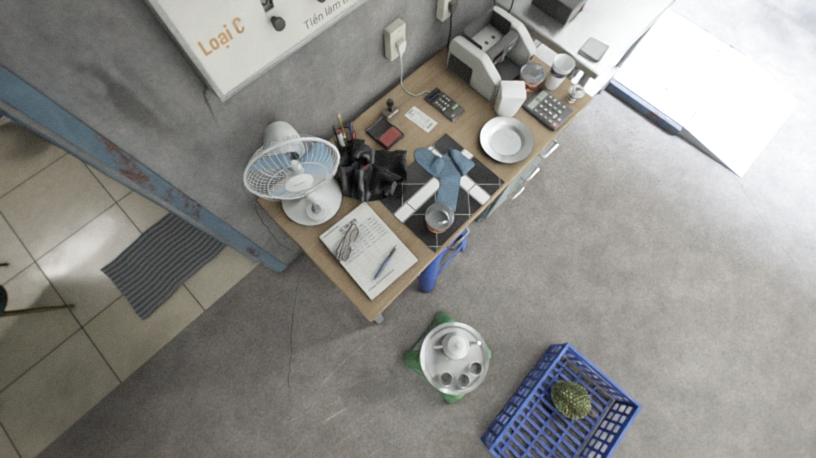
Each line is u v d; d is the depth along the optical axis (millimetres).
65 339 1777
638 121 2244
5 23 519
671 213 2047
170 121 820
